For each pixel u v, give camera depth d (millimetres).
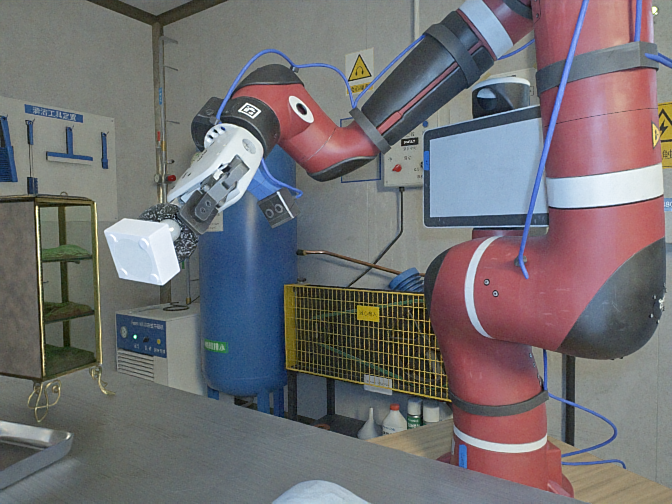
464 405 701
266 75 665
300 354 2050
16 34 2443
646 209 461
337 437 548
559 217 503
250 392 2161
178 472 473
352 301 1801
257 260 2119
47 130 2564
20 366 631
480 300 583
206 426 584
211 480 457
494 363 678
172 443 538
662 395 1666
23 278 620
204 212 491
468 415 702
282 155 2176
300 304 1948
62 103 2634
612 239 468
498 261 575
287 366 2007
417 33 2050
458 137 745
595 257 478
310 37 2439
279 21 2548
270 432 564
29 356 623
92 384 751
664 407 1665
